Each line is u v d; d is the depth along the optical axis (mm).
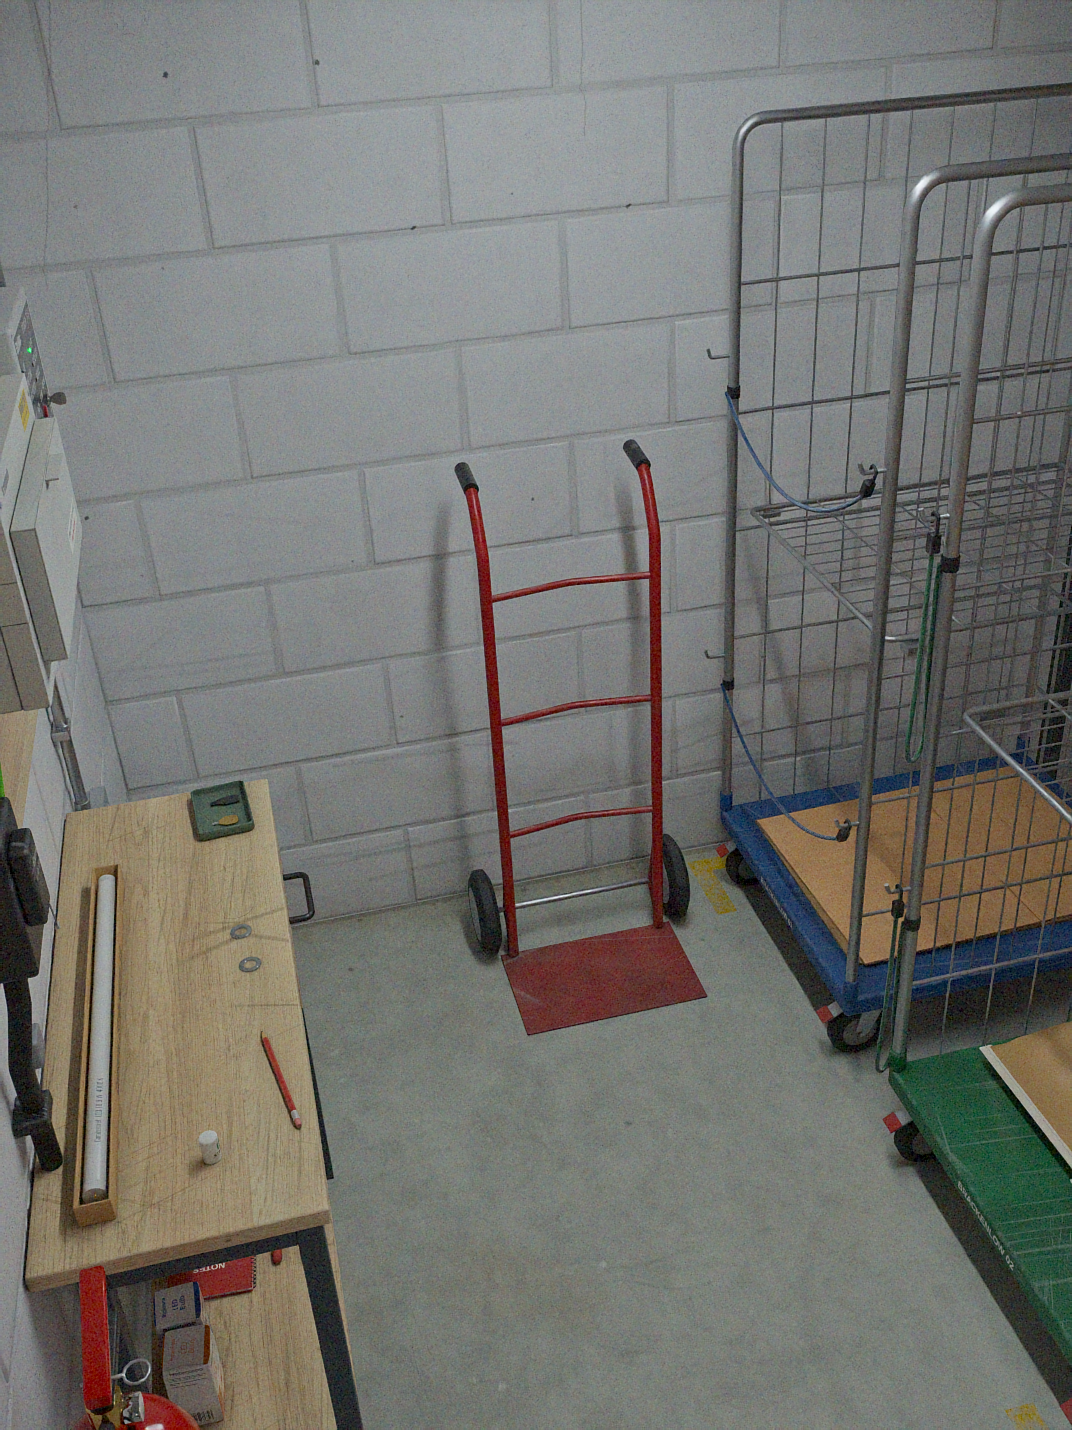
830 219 2832
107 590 2841
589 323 2815
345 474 2846
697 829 3517
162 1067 1698
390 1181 2668
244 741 3086
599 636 3176
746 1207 2571
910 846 3146
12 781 1740
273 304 2649
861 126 2756
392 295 2695
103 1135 1573
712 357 2775
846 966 2718
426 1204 2616
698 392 2945
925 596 2081
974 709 2172
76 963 1877
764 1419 2213
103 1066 1665
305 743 3125
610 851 3483
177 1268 1496
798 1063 2879
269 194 2553
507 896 3108
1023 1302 2370
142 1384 1584
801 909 2997
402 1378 2308
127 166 2474
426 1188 2649
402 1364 2331
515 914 3144
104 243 2526
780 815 3279
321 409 2769
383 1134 2772
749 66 2649
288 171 2542
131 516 2779
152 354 2639
